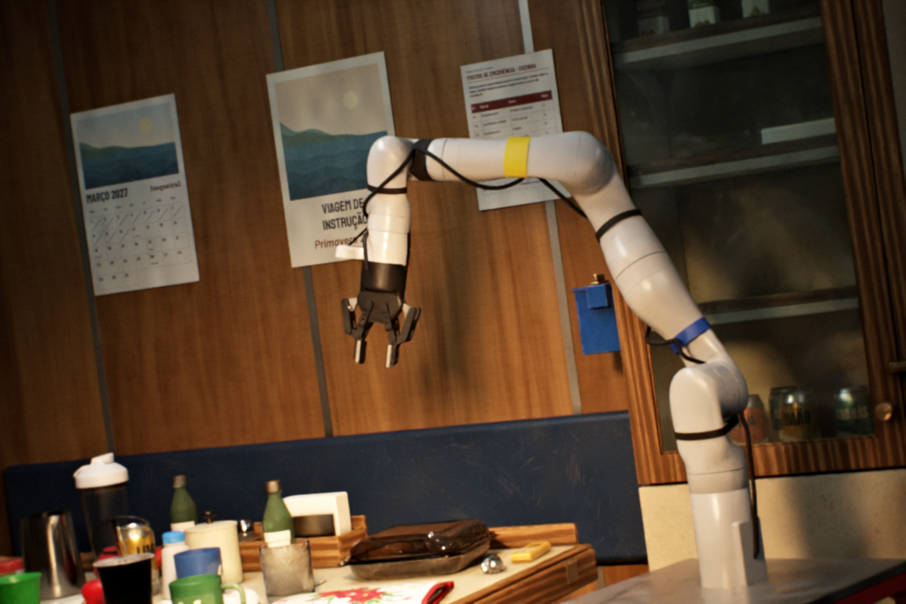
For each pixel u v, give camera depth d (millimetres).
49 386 4562
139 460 4396
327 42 4129
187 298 4354
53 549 3497
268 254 4242
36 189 4535
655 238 2990
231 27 4242
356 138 4108
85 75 4442
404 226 3137
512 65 3922
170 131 4335
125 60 4385
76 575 3516
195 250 4329
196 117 4304
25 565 3515
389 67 4062
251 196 4251
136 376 4439
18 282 4582
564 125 3882
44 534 3496
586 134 3014
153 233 4379
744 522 2880
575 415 3881
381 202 3126
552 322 3928
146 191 4380
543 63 3889
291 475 4201
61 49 4469
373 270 3130
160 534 4382
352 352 4159
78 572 3523
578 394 3911
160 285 4381
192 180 4322
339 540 3401
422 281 4064
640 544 3822
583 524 3878
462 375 4036
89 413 4512
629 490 3825
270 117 4212
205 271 4325
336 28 4116
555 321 3925
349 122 4113
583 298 3588
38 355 4570
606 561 3868
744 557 2871
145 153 4373
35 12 4496
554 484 3902
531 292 3945
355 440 4119
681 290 2951
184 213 4335
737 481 2879
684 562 3156
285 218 4208
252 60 4223
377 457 4094
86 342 4500
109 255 4443
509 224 3957
